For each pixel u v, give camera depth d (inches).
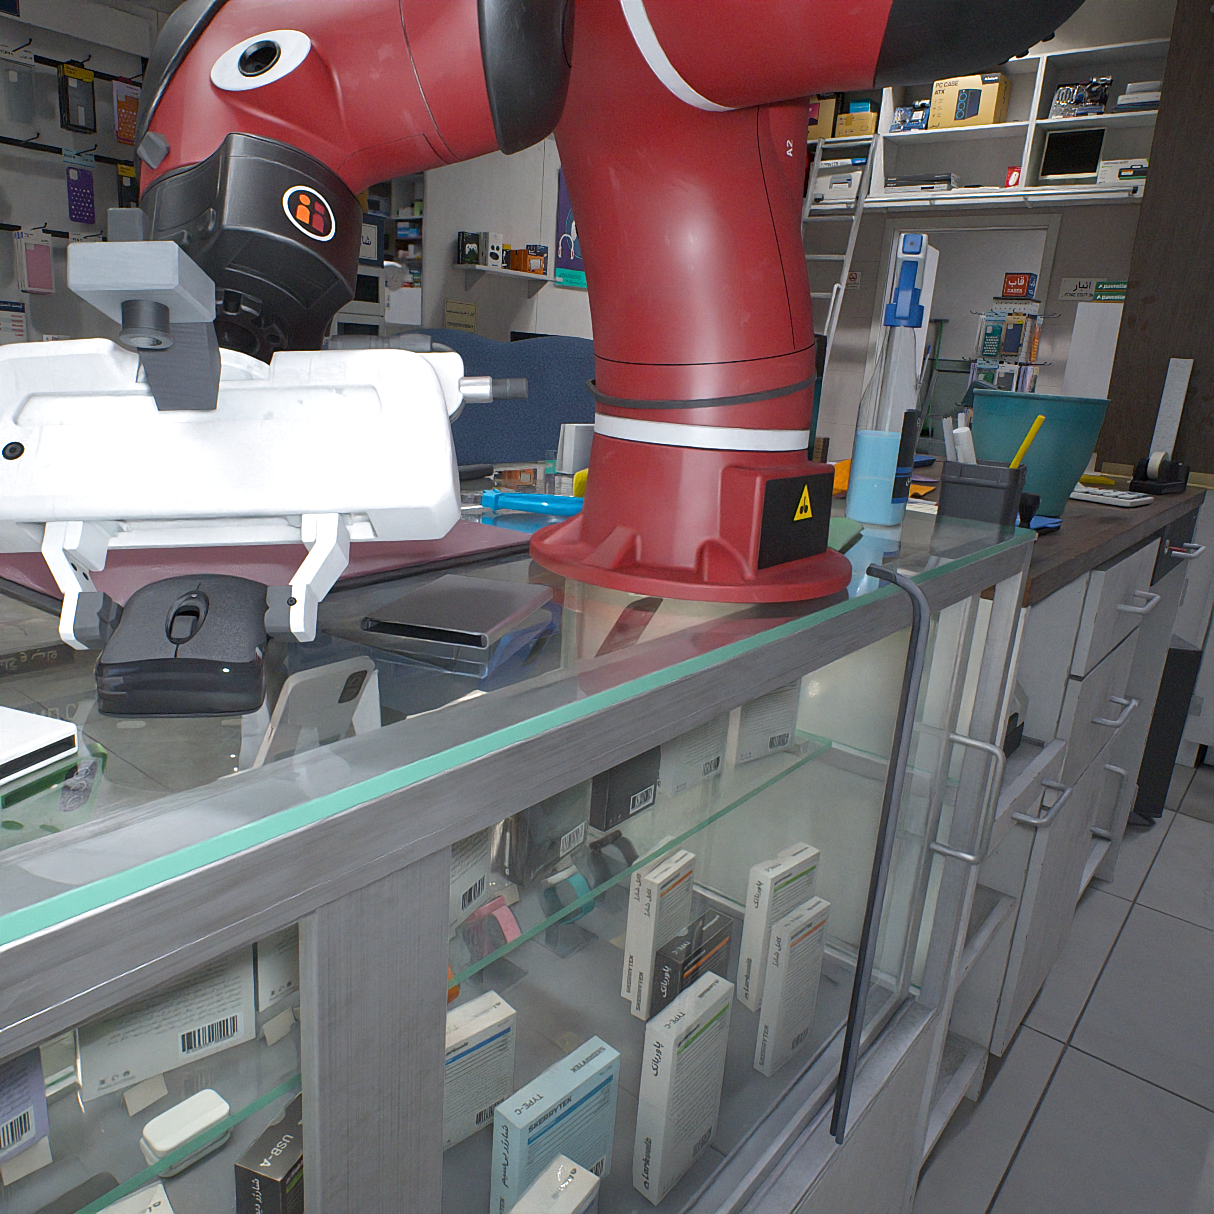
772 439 21.30
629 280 20.77
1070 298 236.58
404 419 14.63
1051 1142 54.64
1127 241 227.06
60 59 120.27
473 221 178.53
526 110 16.39
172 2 232.37
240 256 14.62
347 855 11.52
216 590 13.94
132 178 128.08
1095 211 230.22
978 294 375.24
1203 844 92.19
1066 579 40.75
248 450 14.35
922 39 14.22
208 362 13.82
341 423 14.58
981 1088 57.51
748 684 19.03
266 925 10.83
